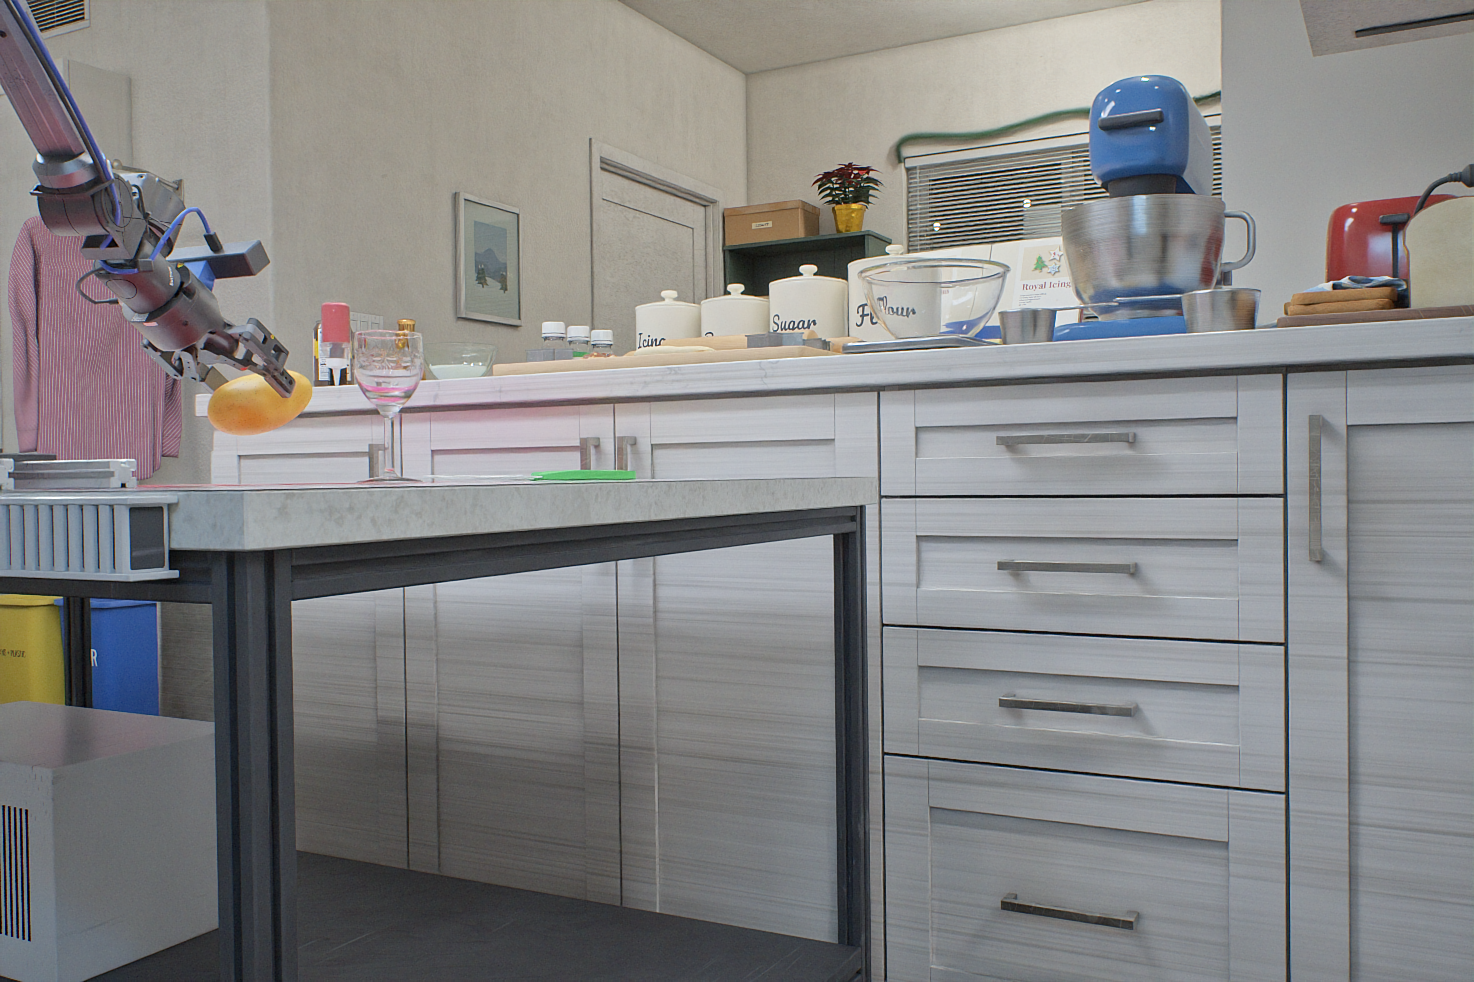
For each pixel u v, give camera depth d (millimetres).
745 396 1660
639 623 1721
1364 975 1312
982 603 1492
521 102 4569
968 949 1515
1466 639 1262
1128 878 1424
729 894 1670
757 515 1206
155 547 670
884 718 1554
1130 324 1563
